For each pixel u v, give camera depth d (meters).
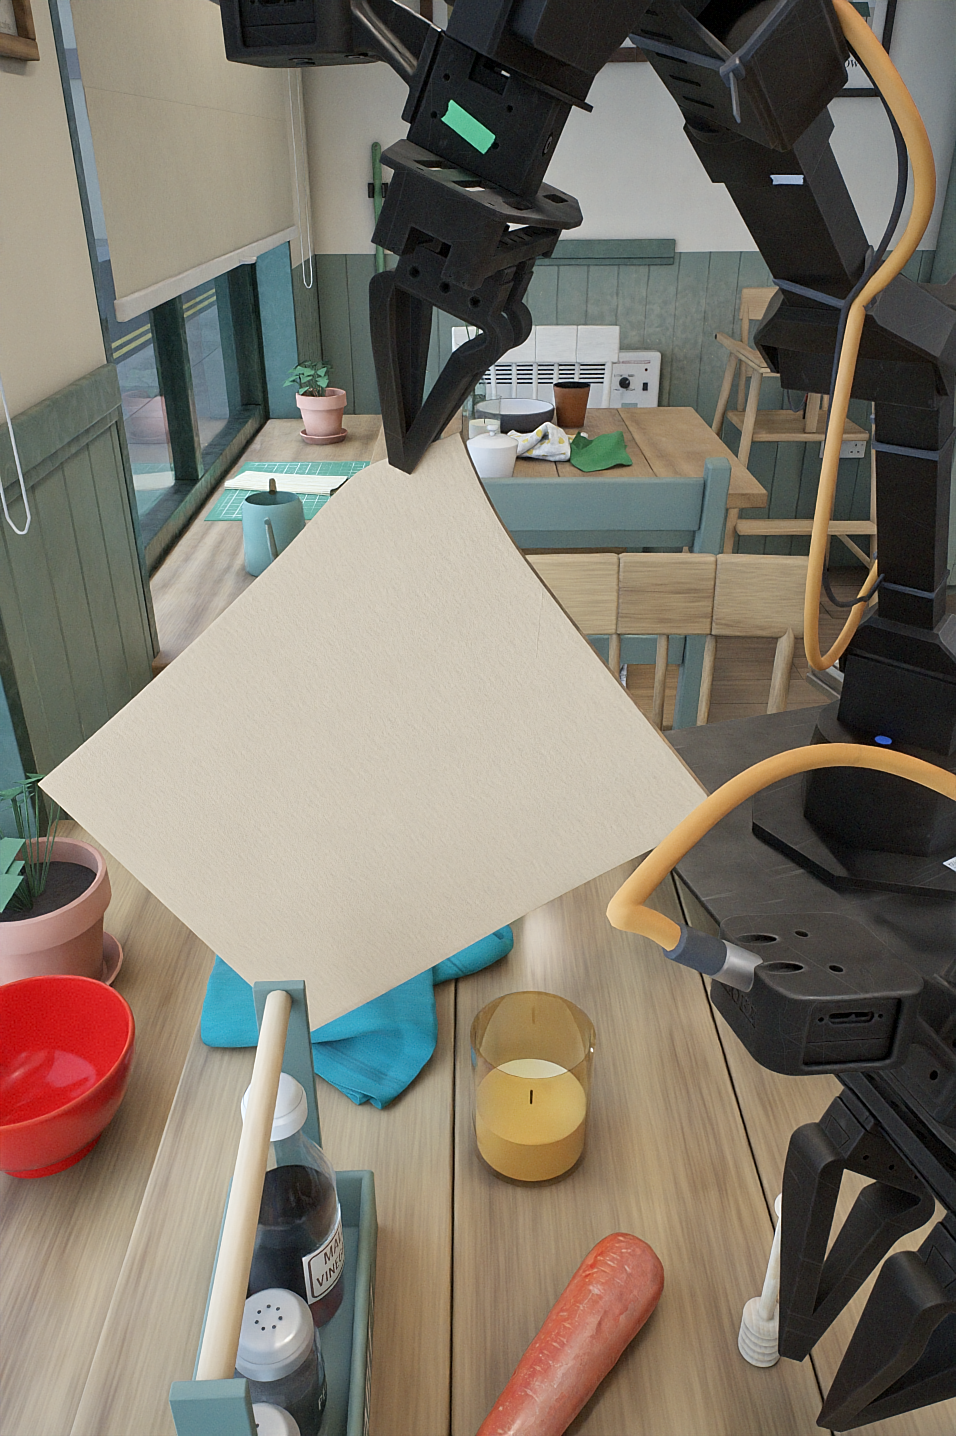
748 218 0.479
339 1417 0.487
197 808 0.557
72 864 0.935
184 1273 0.557
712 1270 0.556
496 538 0.446
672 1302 0.541
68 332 1.221
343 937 0.580
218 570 1.868
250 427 2.724
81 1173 0.763
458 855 0.532
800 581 1.146
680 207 3.147
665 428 2.250
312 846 0.552
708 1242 0.571
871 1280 0.551
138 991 0.929
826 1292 0.375
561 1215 0.586
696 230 3.176
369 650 0.488
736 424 3.170
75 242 1.245
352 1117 0.646
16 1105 0.794
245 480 2.339
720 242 3.192
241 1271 0.371
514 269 0.385
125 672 1.412
